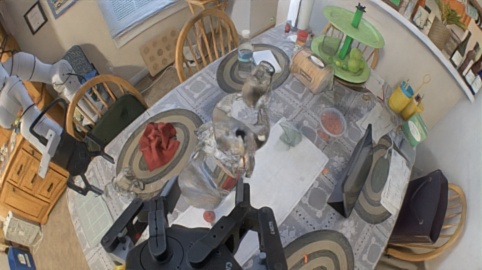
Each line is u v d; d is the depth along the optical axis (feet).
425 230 1.226
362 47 3.744
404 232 1.593
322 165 1.923
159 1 5.036
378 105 2.325
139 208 0.432
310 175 1.871
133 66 5.544
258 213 0.425
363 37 1.952
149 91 5.819
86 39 3.477
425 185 1.627
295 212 1.696
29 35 1.667
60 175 3.523
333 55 2.691
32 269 1.869
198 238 0.356
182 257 0.306
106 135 2.317
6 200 1.443
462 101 1.671
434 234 1.171
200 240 0.324
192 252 0.294
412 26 1.956
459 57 1.244
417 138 1.834
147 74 6.238
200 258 0.282
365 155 1.582
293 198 1.760
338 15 2.224
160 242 0.307
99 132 2.192
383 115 2.233
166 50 6.049
